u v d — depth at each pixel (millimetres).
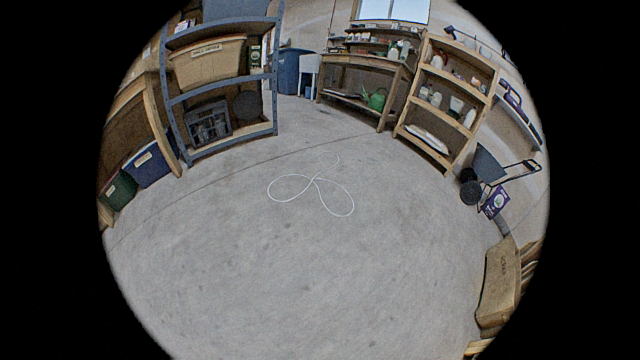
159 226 321
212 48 286
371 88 1615
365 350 204
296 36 2007
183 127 671
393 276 408
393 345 202
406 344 192
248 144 872
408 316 283
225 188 579
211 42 247
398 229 562
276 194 608
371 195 690
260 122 986
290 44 2281
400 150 1173
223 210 497
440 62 559
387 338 230
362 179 768
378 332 253
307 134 1068
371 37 976
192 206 464
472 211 741
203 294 244
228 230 443
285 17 1735
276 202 578
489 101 321
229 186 592
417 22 447
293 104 1767
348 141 1083
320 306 323
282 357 169
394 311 307
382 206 648
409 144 1369
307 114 1459
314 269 411
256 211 529
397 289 369
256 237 453
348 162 865
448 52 468
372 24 799
